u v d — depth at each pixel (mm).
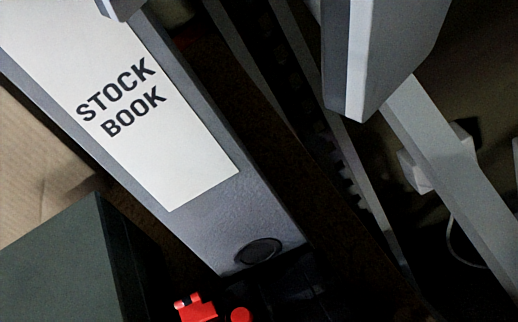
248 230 277
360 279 307
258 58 582
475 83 687
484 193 214
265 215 269
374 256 308
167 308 359
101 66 191
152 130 217
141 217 454
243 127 426
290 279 268
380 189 831
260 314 268
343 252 322
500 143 782
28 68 189
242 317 270
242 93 445
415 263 995
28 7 171
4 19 174
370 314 295
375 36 71
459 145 215
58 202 506
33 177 476
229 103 449
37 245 378
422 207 880
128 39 184
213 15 491
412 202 866
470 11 604
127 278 327
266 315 274
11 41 180
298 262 276
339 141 636
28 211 510
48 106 203
